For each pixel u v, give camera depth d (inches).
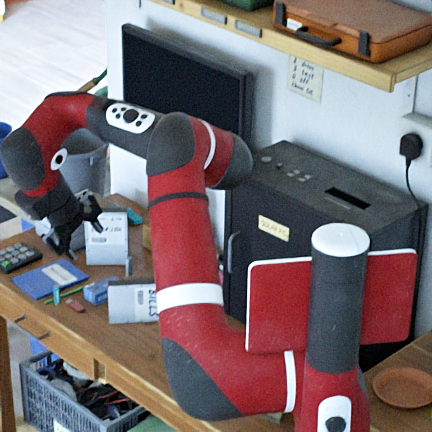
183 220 77.12
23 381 126.64
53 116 92.62
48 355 128.33
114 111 90.01
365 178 100.58
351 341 71.15
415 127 94.27
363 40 86.95
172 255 76.55
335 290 69.09
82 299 111.67
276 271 70.31
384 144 99.51
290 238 99.40
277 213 99.60
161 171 78.64
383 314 73.07
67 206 96.24
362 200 97.33
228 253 104.02
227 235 105.38
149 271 116.01
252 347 72.76
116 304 107.30
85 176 131.19
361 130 100.86
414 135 94.31
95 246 115.77
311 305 70.79
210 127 81.86
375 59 87.33
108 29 121.37
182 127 79.66
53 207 95.26
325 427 73.71
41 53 239.99
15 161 91.12
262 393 74.44
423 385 91.64
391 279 71.93
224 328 75.83
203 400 74.12
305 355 73.28
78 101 92.38
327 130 103.75
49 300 110.95
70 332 107.24
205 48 111.66
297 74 104.04
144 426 118.26
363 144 101.23
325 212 95.51
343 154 103.32
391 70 86.63
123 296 106.98
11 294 112.85
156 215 78.13
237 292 107.06
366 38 86.68
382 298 72.47
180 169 78.32
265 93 107.82
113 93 124.38
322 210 95.78
